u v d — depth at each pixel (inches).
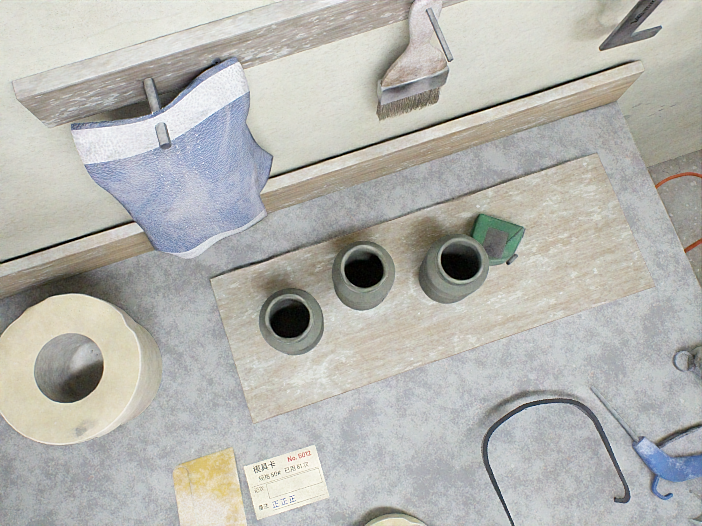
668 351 38.07
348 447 36.98
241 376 37.16
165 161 23.33
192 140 23.08
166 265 39.00
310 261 38.46
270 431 37.14
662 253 39.20
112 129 21.28
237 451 36.93
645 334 38.25
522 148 40.48
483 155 40.38
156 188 25.19
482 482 36.63
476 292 38.12
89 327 32.70
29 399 31.97
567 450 36.97
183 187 25.90
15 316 38.39
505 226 37.37
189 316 38.41
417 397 37.52
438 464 36.81
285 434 37.11
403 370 37.24
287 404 36.86
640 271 38.38
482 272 32.93
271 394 36.96
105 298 38.61
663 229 39.49
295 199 38.69
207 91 21.92
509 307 37.95
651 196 39.89
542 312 37.90
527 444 37.03
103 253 36.64
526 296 38.08
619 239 38.75
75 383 36.66
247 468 36.72
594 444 37.04
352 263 37.75
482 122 36.63
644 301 38.63
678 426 37.25
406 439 37.07
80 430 31.53
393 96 27.99
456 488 36.56
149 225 29.54
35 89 20.86
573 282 38.25
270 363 37.30
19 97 20.82
